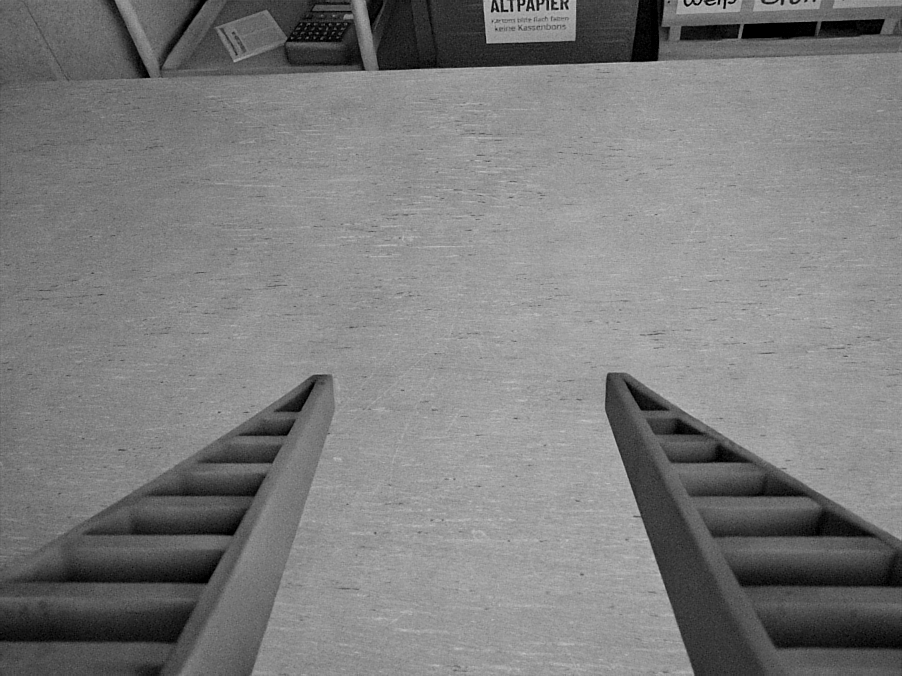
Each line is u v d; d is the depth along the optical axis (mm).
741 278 451
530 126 575
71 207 579
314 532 377
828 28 1138
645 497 118
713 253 467
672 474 109
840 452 371
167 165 600
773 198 492
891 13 963
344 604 351
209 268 515
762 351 415
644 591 339
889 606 81
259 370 450
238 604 90
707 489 111
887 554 90
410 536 370
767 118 547
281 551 110
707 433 122
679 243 476
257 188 566
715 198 499
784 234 470
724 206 493
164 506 104
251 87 662
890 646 83
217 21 1324
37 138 650
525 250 489
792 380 401
